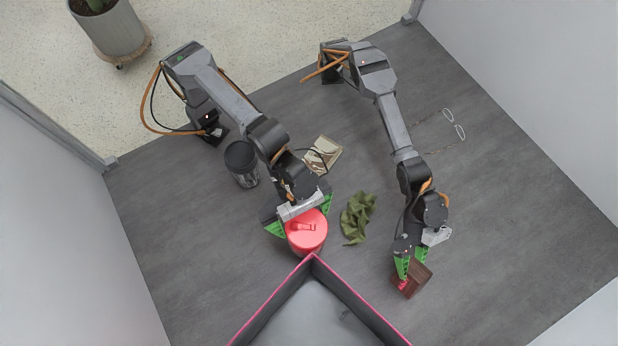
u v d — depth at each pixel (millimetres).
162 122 1986
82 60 2157
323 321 904
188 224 1015
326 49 992
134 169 1082
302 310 914
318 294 928
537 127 1075
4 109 723
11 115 738
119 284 799
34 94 2063
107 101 2042
